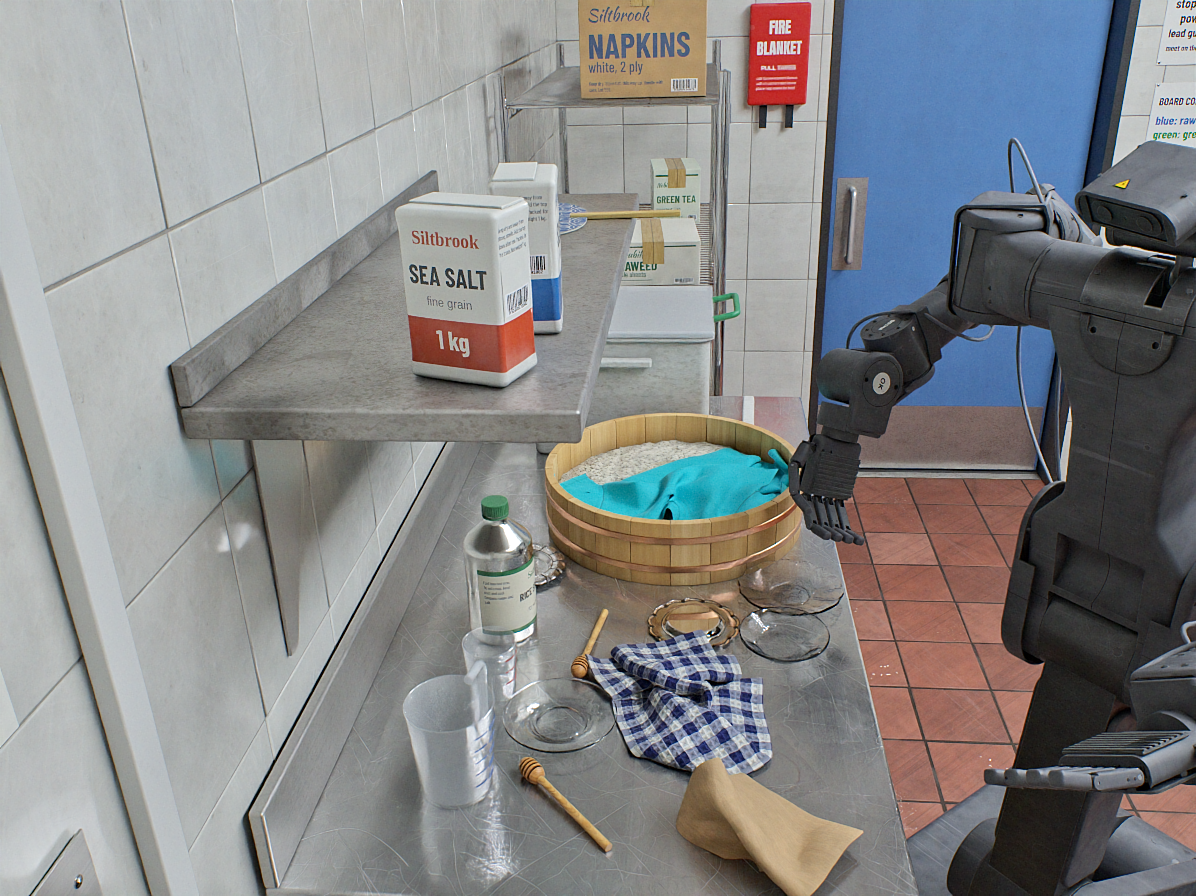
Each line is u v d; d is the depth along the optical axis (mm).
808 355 3559
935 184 3398
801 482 1464
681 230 2387
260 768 1057
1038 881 1393
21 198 671
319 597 1218
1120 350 1095
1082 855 1365
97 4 753
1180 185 996
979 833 1491
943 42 3218
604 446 1855
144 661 830
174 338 871
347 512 1313
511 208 851
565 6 3164
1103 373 1132
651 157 3329
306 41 1157
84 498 707
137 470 815
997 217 1227
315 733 1143
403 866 1069
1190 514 1186
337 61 1256
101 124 760
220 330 931
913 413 3736
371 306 1127
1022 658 1370
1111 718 1289
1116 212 1045
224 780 974
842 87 3299
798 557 1608
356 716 1283
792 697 1299
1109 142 3183
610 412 1929
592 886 1039
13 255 630
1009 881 1429
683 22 2144
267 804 1018
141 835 807
